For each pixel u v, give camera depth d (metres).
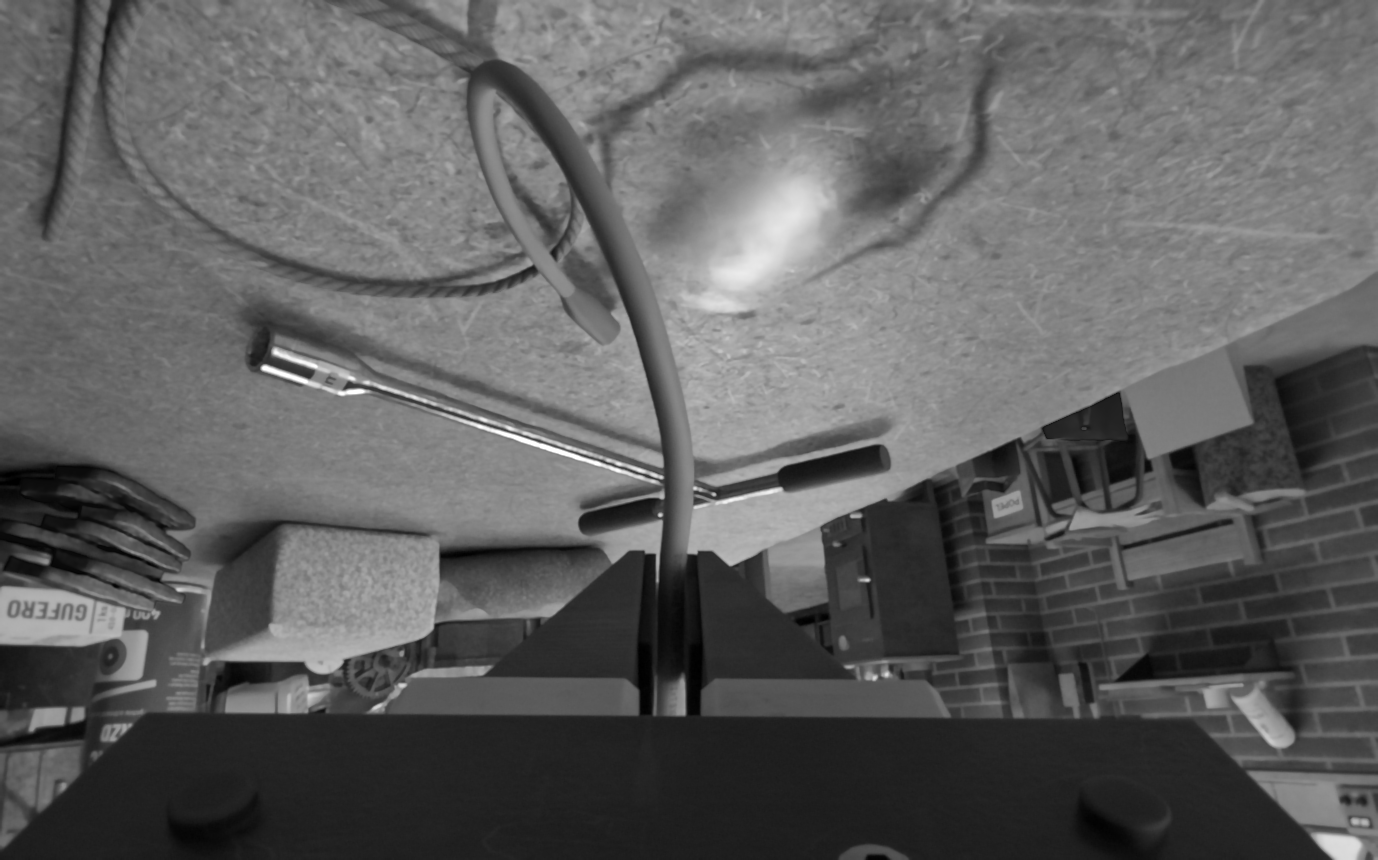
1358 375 2.651
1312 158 0.190
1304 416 2.797
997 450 2.631
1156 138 0.181
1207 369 2.162
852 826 0.062
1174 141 0.182
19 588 0.467
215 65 0.148
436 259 0.212
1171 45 0.155
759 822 0.063
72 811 0.063
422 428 0.328
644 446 0.364
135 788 0.066
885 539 3.719
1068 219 0.210
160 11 0.137
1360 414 2.639
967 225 0.210
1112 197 0.201
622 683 0.093
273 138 0.167
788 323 0.257
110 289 0.217
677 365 0.283
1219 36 0.154
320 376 0.243
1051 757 0.070
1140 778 0.067
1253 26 0.152
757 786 0.066
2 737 0.775
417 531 0.495
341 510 0.440
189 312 0.231
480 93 0.143
